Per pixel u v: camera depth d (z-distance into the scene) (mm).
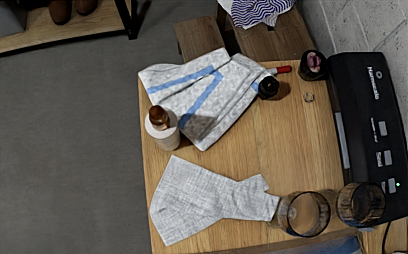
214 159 694
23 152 1456
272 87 647
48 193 1413
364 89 640
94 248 1360
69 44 1580
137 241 1369
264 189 677
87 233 1375
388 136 617
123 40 1580
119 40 1580
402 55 646
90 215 1393
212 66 700
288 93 726
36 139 1470
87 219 1389
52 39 1477
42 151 1457
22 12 1444
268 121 712
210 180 681
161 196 672
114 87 1525
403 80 658
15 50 1477
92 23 1493
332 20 1000
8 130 1481
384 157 607
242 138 704
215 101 696
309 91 727
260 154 696
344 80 652
